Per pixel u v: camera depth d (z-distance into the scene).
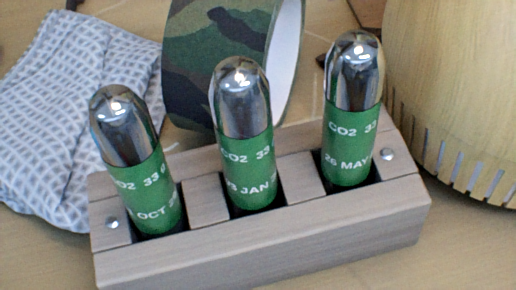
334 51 0.233
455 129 0.288
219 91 0.226
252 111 0.230
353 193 0.292
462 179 0.317
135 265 0.276
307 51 0.422
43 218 0.325
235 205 0.295
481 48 0.260
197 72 0.305
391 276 0.317
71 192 0.334
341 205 0.289
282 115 0.375
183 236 0.284
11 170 0.335
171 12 0.305
